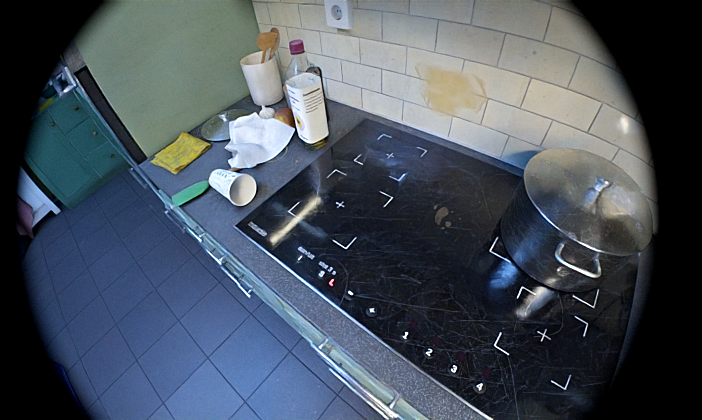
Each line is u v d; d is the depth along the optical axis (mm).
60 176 1970
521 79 544
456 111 699
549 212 407
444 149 737
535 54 494
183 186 763
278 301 873
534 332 434
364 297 508
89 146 2059
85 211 2124
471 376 408
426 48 637
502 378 399
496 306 470
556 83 502
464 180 661
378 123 840
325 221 626
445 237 569
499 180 650
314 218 635
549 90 520
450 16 551
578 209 393
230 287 1569
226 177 659
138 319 1490
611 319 422
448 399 397
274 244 601
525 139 624
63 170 1972
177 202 706
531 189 439
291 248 590
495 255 531
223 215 678
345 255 566
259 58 959
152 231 1898
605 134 492
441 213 606
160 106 829
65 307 1570
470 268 520
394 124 839
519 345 425
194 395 1224
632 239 355
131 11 632
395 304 494
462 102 670
